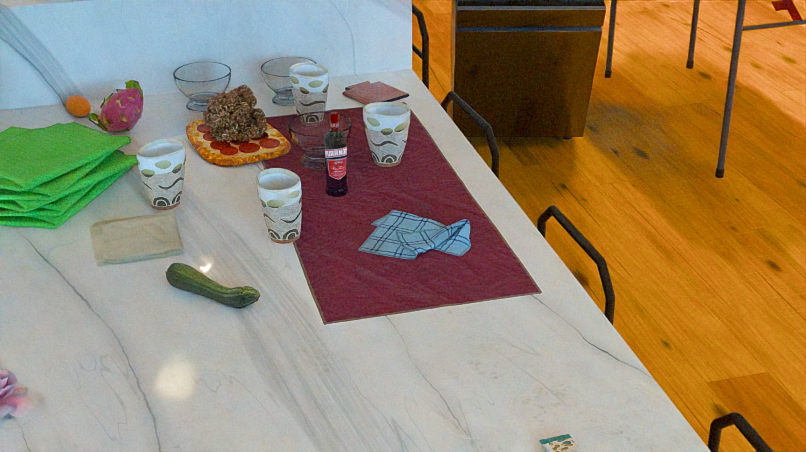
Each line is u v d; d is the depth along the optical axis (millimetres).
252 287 1792
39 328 1770
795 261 3652
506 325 1769
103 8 2476
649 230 3834
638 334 3301
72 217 2083
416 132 2396
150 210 2105
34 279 1896
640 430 1546
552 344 1723
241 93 2350
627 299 3464
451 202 2122
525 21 3851
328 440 1532
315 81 2370
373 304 1821
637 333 3306
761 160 4296
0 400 1597
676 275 3583
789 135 4490
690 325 3340
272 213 1950
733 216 3916
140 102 2372
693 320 3362
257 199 2140
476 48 3958
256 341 1735
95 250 1969
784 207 3970
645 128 4557
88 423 1567
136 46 2531
